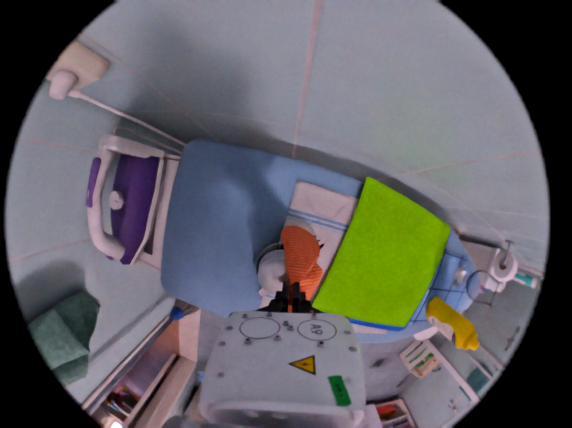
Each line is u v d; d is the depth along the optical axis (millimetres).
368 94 120
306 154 388
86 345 157
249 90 171
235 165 307
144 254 341
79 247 242
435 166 185
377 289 310
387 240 300
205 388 61
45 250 135
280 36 80
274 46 93
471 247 527
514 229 152
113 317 361
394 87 95
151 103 225
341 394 56
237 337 105
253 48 98
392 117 138
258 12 58
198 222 319
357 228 300
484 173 115
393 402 1240
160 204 328
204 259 325
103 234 219
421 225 294
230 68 130
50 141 107
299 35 76
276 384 65
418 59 56
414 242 298
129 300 455
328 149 310
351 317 317
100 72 79
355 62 88
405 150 191
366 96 124
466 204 239
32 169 81
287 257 242
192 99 210
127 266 442
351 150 275
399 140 175
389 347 1251
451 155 137
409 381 1302
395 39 50
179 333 1312
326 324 121
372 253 304
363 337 330
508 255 232
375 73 90
